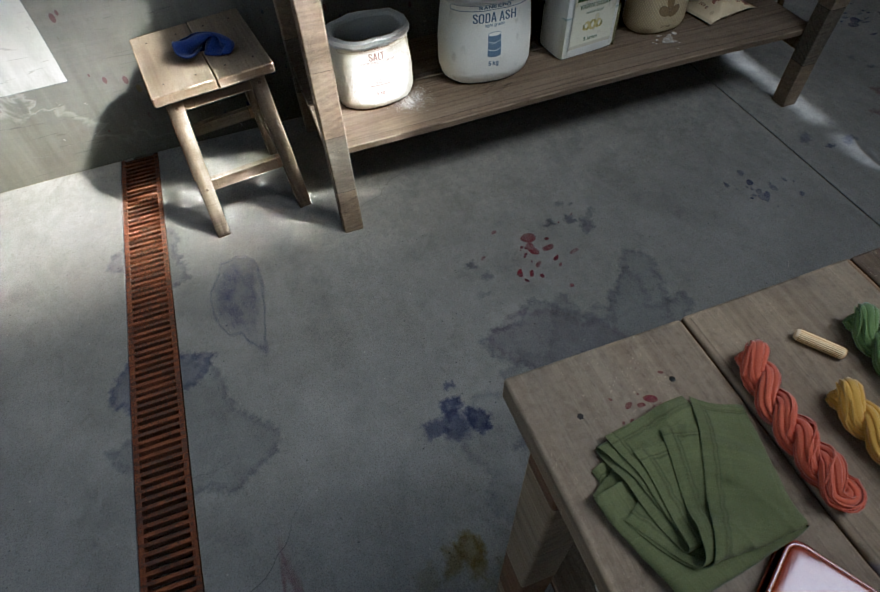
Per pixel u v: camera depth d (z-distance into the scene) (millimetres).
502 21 1489
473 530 1122
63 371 1395
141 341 1441
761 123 1835
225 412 1305
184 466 1233
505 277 1502
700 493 385
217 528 1150
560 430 435
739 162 1725
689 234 1560
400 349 1382
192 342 1427
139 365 1395
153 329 1459
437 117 1543
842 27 2158
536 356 1352
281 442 1254
